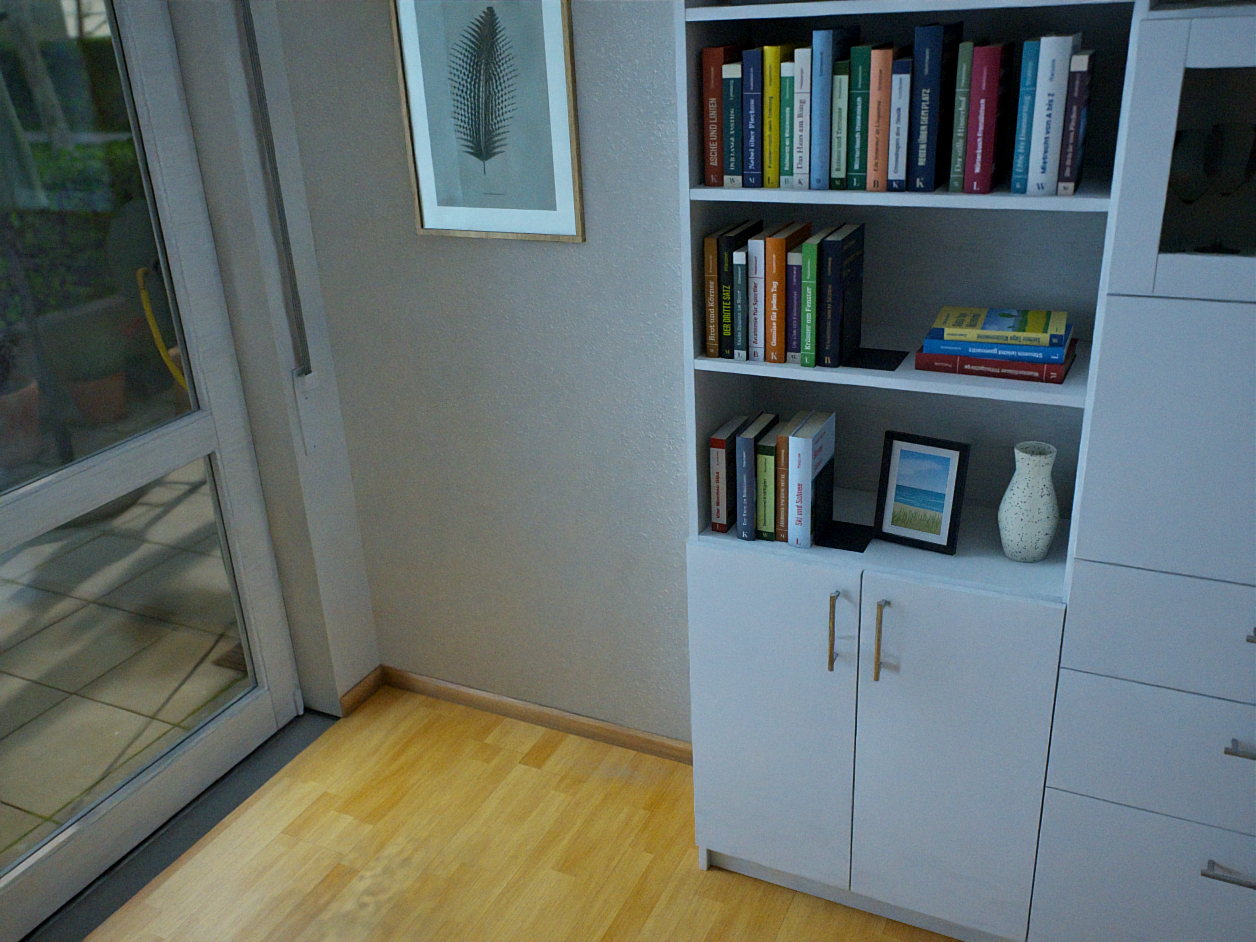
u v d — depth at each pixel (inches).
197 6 91.70
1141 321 62.79
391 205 99.29
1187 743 70.91
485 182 93.58
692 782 105.56
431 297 101.14
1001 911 82.03
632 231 89.82
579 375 97.24
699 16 68.11
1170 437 64.43
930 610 75.37
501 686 115.96
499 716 116.83
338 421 111.29
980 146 64.37
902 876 84.84
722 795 89.79
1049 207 63.45
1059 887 79.07
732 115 70.22
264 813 104.53
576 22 85.32
